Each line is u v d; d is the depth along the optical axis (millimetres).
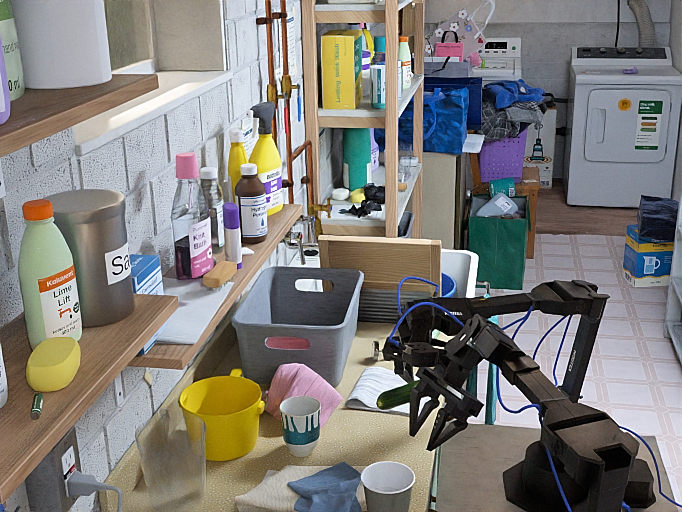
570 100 6229
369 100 3078
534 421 3472
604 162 5971
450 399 1418
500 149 5018
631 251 4756
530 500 1765
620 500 1169
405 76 3266
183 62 2108
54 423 945
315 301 2233
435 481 2244
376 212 3100
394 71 2788
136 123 1573
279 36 2533
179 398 1817
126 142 1553
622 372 3841
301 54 2822
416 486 1599
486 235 4670
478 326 1429
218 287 1644
